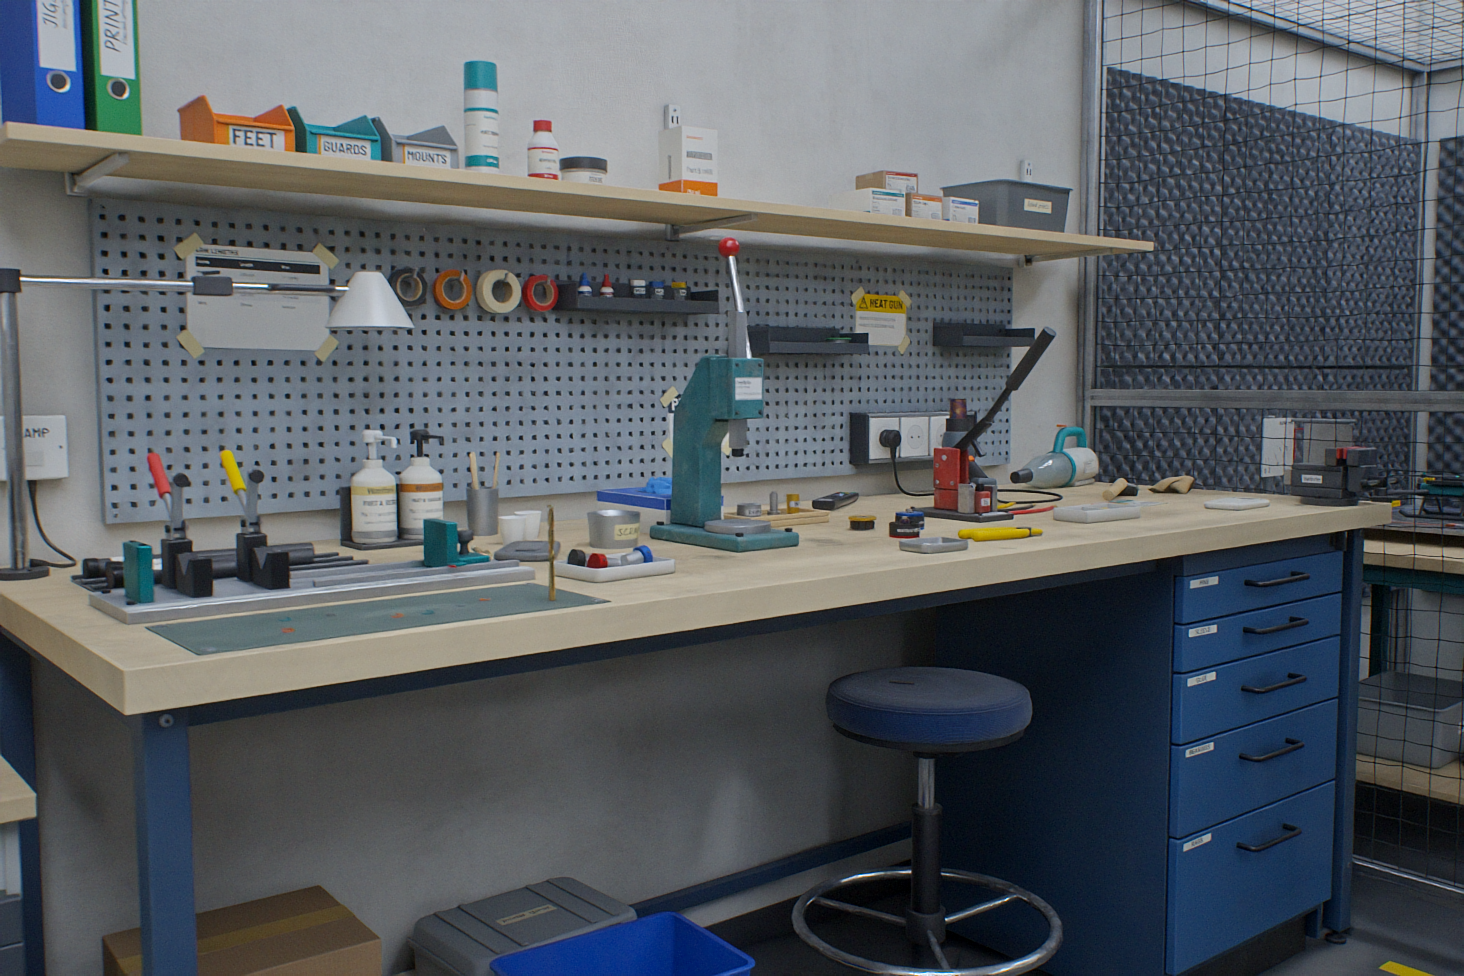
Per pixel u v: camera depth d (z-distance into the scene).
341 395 2.057
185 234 1.898
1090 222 3.192
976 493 2.325
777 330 2.603
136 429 1.873
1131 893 2.343
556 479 2.310
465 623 1.365
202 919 1.849
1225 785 2.351
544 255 2.267
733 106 2.536
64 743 1.864
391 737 2.175
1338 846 2.675
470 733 2.266
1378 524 2.588
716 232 2.530
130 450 1.895
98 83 1.606
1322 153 3.878
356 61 2.067
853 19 2.716
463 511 2.231
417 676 1.413
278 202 2.005
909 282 2.867
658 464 2.445
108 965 1.768
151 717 1.206
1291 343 3.818
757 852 2.694
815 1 2.649
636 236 2.415
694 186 2.278
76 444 1.850
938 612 2.666
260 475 1.541
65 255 1.826
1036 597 2.471
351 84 2.064
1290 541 2.440
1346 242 3.992
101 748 1.895
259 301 1.968
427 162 1.900
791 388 2.638
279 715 2.055
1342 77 3.968
